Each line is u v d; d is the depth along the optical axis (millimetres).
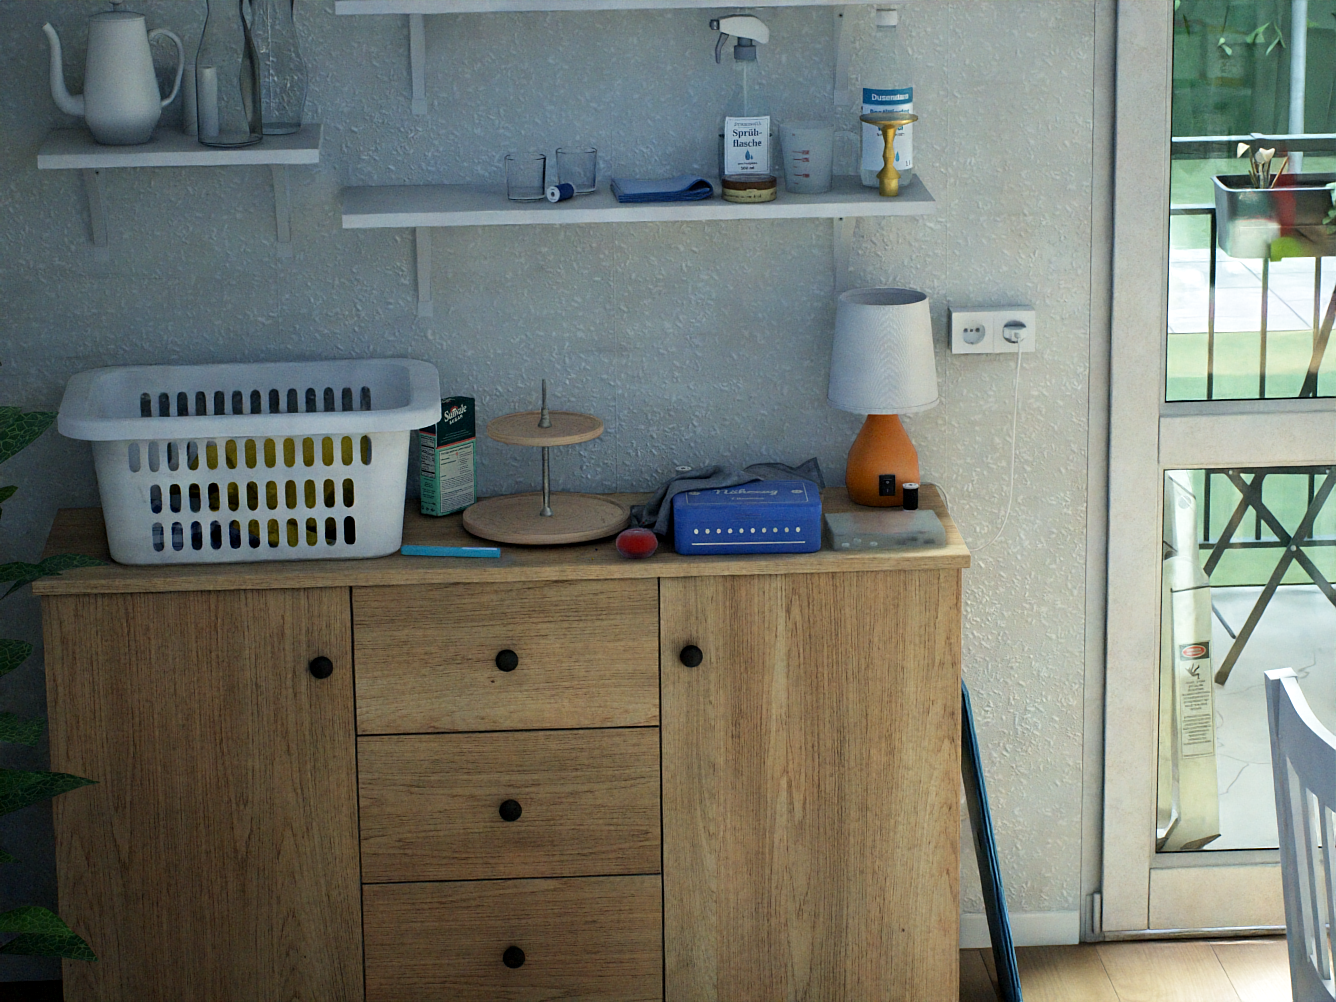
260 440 5620
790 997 5861
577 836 5773
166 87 5878
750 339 6038
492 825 5760
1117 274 6030
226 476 5635
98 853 5730
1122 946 6311
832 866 5812
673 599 5690
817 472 5993
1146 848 6275
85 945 5314
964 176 5994
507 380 6028
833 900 5826
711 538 5694
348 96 5900
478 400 6033
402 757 5724
